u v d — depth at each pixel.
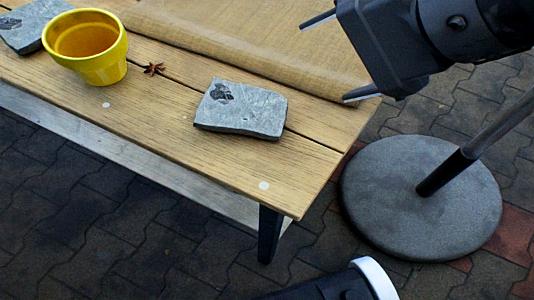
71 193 1.426
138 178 1.452
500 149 1.516
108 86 0.671
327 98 0.654
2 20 0.694
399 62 0.394
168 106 0.655
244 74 0.684
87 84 0.672
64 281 1.296
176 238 1.359
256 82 0.677
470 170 1.409
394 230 1.314
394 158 1.423
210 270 1.314
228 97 0.630
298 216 0.577
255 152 0.620
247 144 0.626
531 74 1.668
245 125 0.609
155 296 1.280
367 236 1.322
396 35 0.381
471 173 1.404
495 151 1.512
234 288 1.291
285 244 1.354
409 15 0.361
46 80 0.675
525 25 0.300
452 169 1.135
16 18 0.697
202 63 0.693
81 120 1.277
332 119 0.647
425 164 1.409
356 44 0.409
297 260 1.331
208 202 1.162
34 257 1.327
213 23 0.725
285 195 0.590
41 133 1.528
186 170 1.205
